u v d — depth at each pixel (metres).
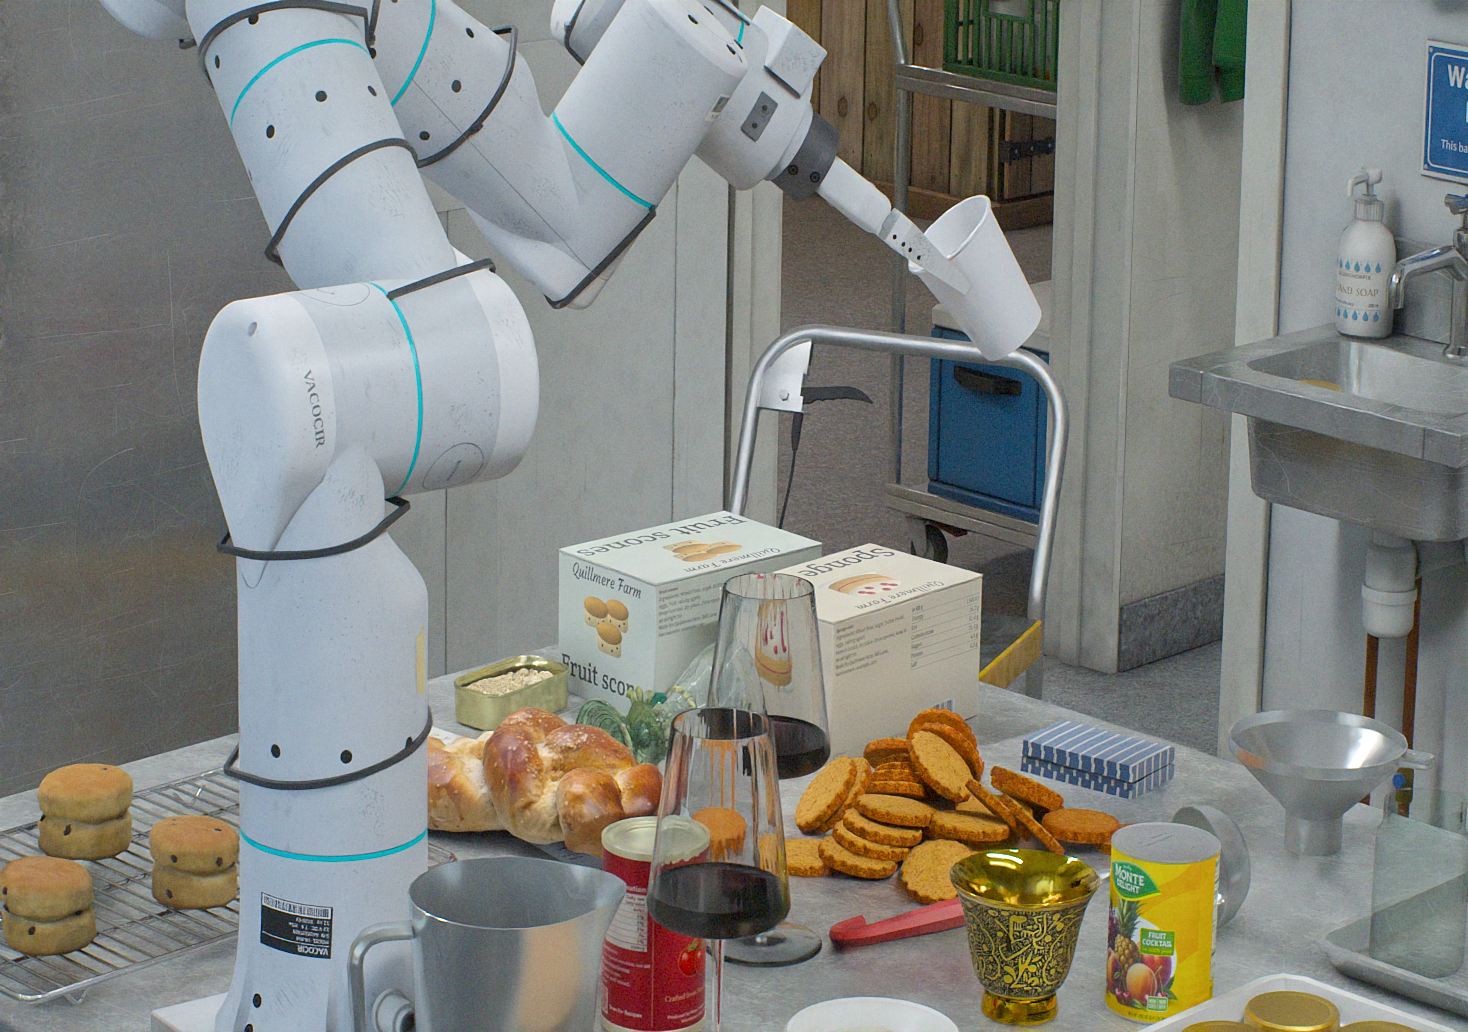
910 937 2.886
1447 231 4.842
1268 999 2.758
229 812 3.059
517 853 3.050
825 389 4.904
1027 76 7.098
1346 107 4.925
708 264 5.694
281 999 2.606
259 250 4.480
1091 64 6.705
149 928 2.826
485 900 2.582
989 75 7.150
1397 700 4.990
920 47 10.486
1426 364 4.775
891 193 10.577
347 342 2.533
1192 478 6.957
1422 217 4.866
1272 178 5.001
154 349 4.395
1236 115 6.889
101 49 4.278
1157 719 6.650
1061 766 3.234
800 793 3.194
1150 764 3.215
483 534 5.472
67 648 4.372
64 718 4.384
